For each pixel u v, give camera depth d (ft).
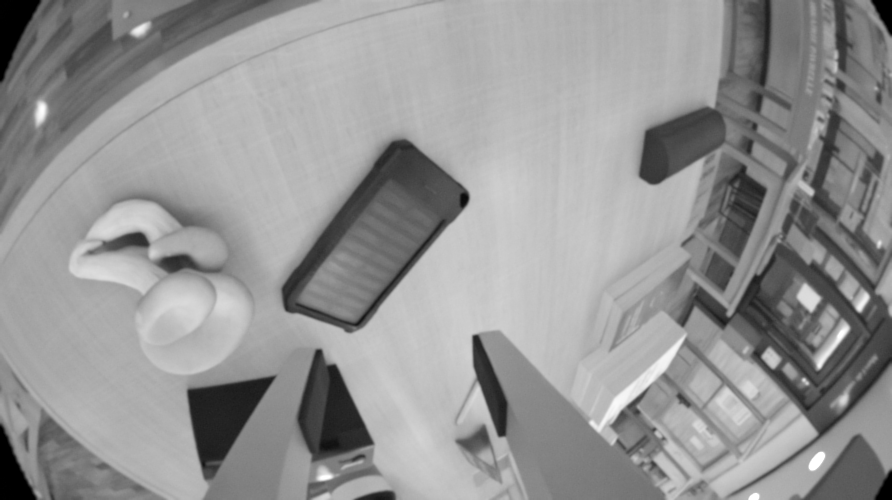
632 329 1.894
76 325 0.541
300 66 0.601
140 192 0.541
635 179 1.358
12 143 1.084
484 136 0.905
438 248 1.037
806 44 2.377
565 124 1.015
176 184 0.583
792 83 6.314
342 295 0.902
